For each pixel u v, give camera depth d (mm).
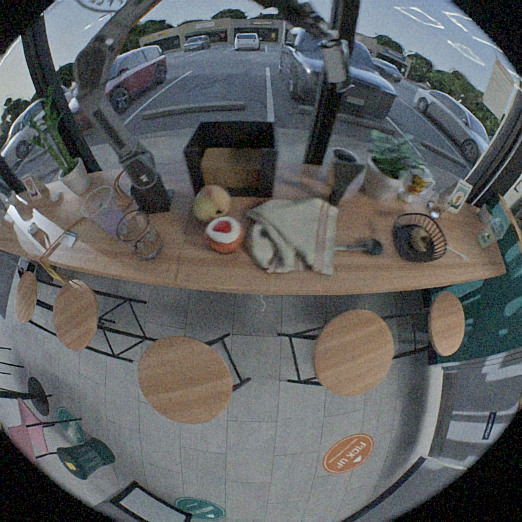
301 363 1070
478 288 662
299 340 1147
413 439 584
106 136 262
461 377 570
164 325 1172
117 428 704
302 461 672
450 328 537
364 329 583
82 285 633
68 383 799
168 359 530
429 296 1172
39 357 826
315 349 562
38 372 738
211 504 387
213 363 535
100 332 1088
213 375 514
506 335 311
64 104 405
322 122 525
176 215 475
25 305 526
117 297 910
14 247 409
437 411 672
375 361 520
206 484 532
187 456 677
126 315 1180
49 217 482
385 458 549
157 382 484
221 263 414
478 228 495
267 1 141
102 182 553
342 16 201
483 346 476
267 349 1120
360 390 472
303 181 540
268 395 964
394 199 526
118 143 290
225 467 649
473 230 486
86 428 611
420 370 936
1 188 1562
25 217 490
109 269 397
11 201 505
